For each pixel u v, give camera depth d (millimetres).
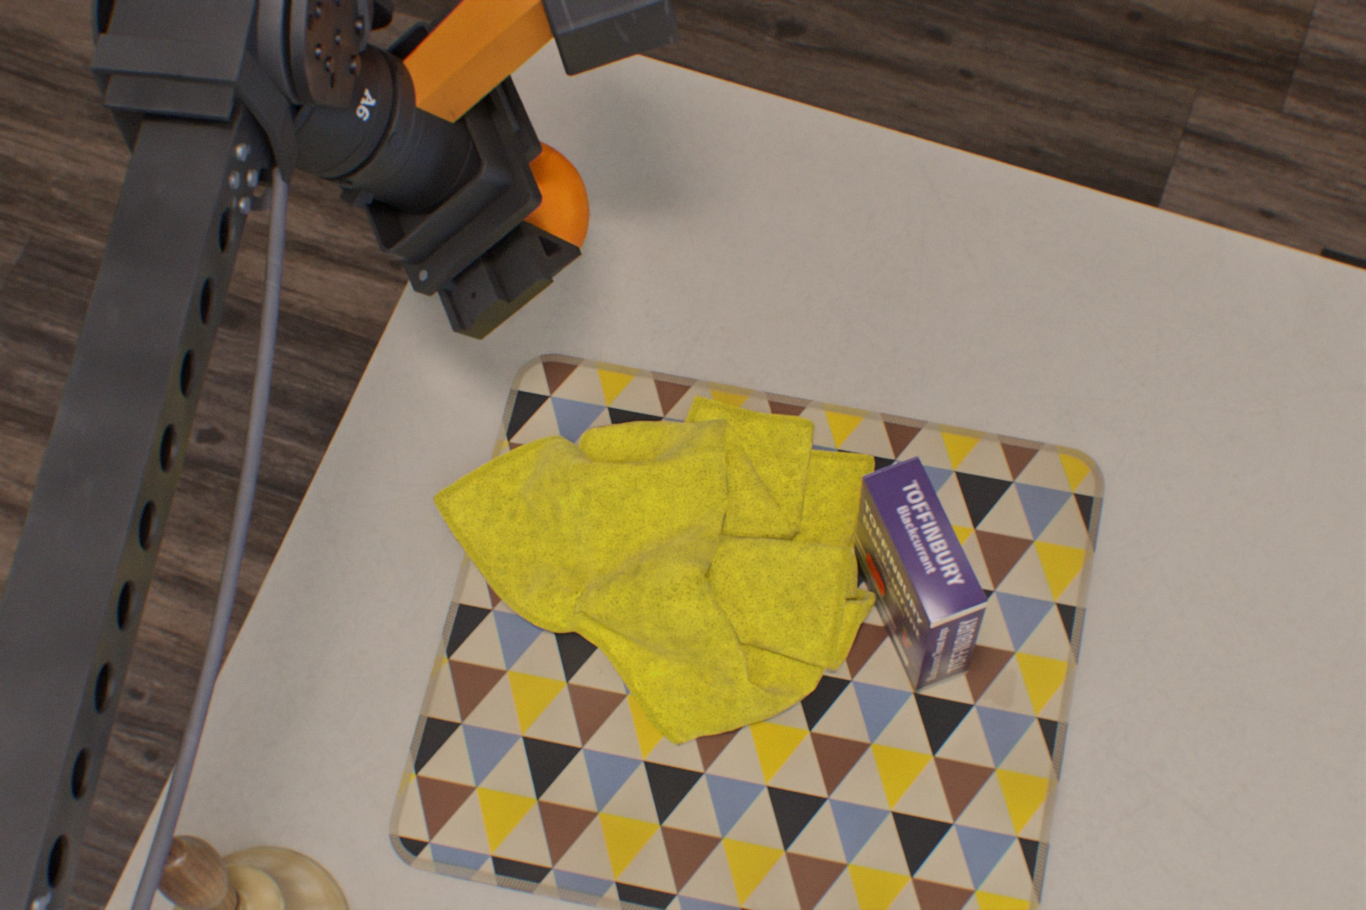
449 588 991
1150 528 991
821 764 948
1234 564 983
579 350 1038
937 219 1060
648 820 940
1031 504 994
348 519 1006
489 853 937
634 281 1052
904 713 956
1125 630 972
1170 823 936
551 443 1003
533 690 966
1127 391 1020
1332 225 2097
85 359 667
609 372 1028
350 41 768
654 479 963
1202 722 954
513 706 963
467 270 891
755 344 1036
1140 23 2198
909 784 943
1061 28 2199
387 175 846
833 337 1036
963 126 2156
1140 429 1011
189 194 691
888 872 928
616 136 1085
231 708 971
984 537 988
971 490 998
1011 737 950
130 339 669
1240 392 1017
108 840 1892
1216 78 2169
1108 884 926
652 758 951
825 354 1033
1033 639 968
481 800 946
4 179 2168
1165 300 1038
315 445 2039
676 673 958
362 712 968
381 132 828
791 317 1041
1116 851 932
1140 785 943
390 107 828
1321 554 984
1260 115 2150
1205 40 2188
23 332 2098
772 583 955
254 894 878
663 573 941
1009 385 1023
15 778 611
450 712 963
